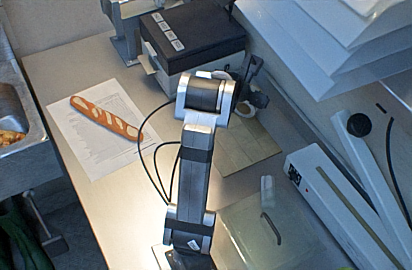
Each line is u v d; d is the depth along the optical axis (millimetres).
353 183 1077
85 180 1111
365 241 956
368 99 952
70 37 1434
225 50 1235
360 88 962
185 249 879
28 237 1793
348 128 864
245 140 1197
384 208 869
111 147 1175
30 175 1248
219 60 1253
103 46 1418
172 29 1220
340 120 894
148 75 1344
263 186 1082
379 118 943
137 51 1396
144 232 1030
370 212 1000
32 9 1304
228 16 1262
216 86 749
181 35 1206
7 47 1329
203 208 825
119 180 1114
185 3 1292
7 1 1251
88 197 1082
